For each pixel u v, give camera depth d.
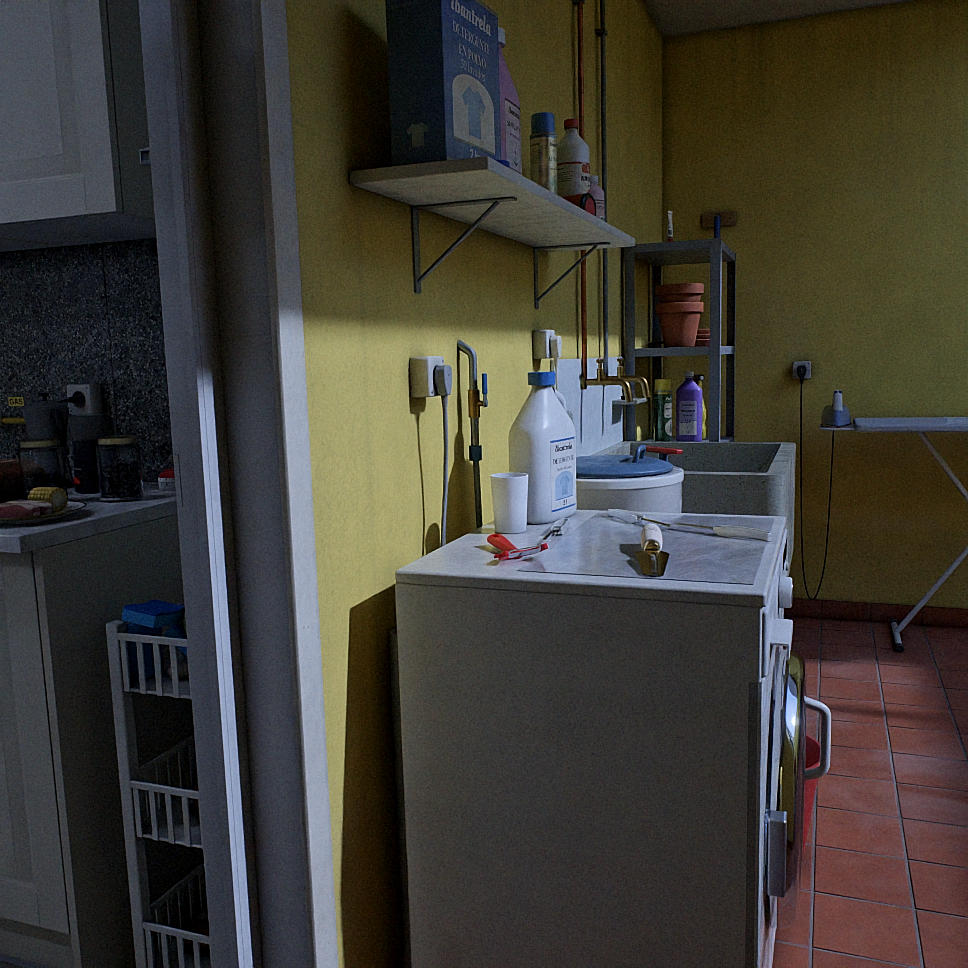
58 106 1.716
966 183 3.576
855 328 3.790
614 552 1.483
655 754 1.301
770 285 3.883
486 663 1.376
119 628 1.573
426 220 1.674
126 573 1.745
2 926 1.818
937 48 3.547
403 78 1.367
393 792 1.599
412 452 1.641
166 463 2.155
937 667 3.341
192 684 1.307
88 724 1.663
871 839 2.188
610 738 1.322
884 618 3.898
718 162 3.887
